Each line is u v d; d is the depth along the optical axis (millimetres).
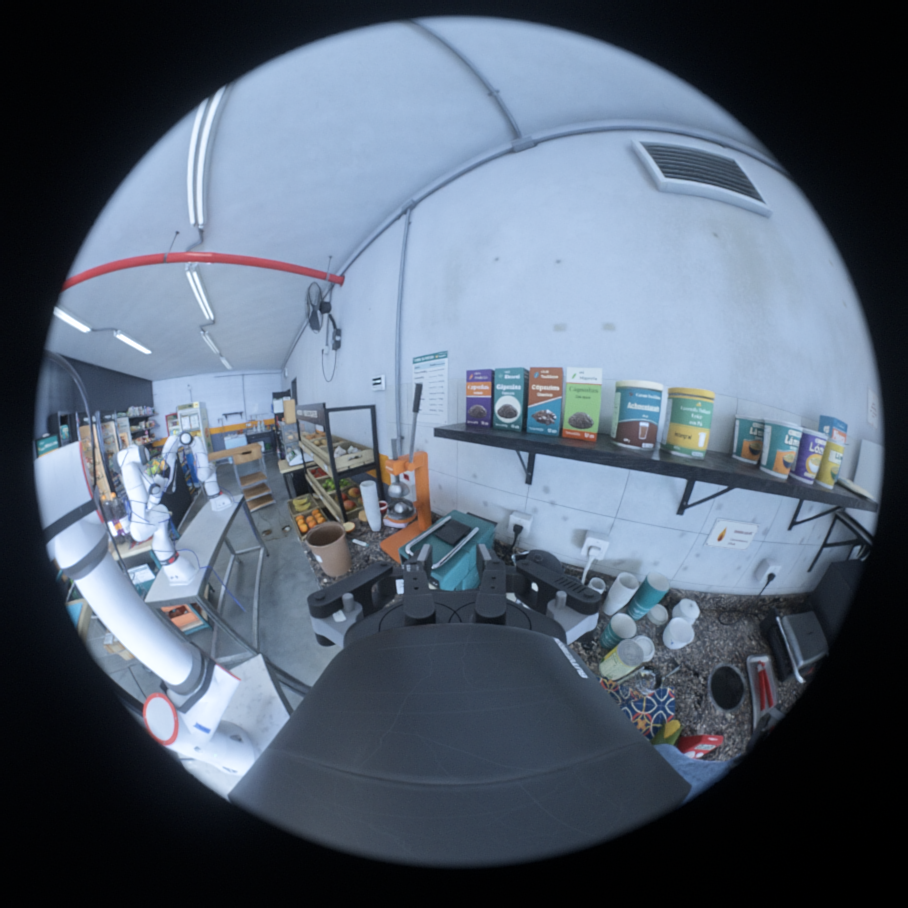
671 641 172
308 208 477
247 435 3752
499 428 458
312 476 1462
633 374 361
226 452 1585
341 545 544
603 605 391
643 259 247
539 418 395
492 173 356
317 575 512
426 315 716
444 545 457
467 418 506
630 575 364
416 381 812
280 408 3198
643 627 274
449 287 623
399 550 432
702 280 162
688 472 176
